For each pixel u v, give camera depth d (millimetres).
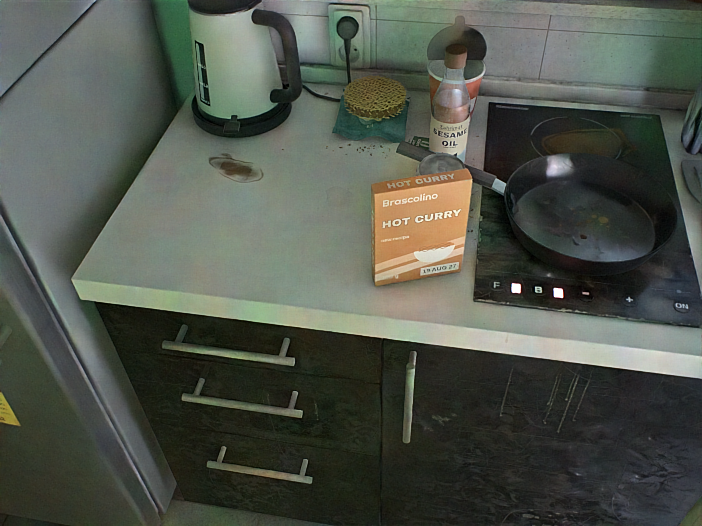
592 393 965
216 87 1139
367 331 924
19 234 935
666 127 1179
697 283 917
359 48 1235
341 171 1116
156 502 1530
